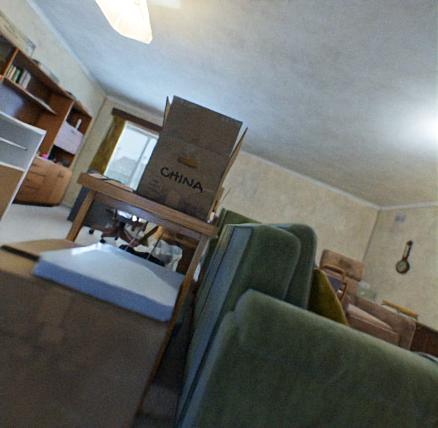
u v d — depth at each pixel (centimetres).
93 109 460.7
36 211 322.1
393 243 432.9
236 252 77.5
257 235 65.0
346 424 50.2
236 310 59.8
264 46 214.1
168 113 88.9
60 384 44.0
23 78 285.4
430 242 365.4
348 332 55.0
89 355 44.7
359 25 166.6
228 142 89.5
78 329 44.9
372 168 353.9
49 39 320.7
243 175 489.7
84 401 44.2
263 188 490.3
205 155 90.6
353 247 493.1
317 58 204.9
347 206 498.7
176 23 227.8
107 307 45.9
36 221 272.7
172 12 217.2
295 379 50.3
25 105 320.4
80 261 53.3
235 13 193.6
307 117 293.3
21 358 43.8
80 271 48.7
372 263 463.9
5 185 163.5
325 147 347.7
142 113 486.2
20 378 43.6
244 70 254.8
